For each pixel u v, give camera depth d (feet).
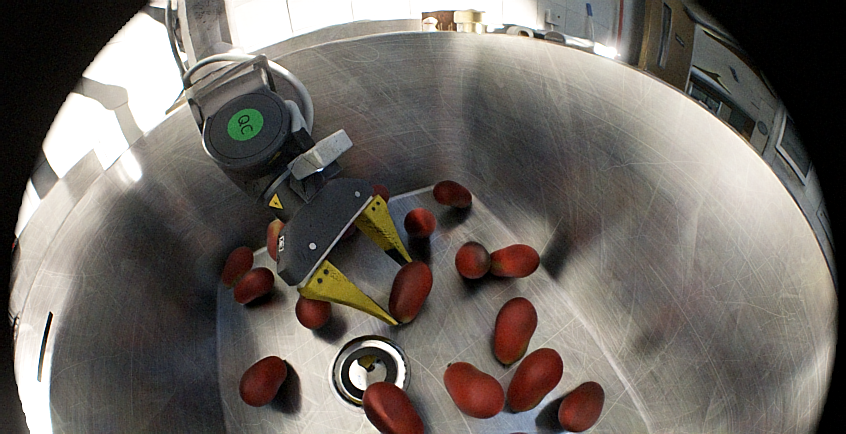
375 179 1.235
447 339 0.930
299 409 0.803
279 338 0.954
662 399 0.610
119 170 0.377
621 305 0.731
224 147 0.337
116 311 0.386
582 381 0.810
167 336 0.620
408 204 1.347
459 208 1.313
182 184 0.722
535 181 0.895
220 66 0.301
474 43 0.690
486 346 0.909
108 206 0.350
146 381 0.442
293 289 1.080
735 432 0.259
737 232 0.258
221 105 0.294
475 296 1.021
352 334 0.955
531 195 0.954
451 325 0.959
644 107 0.348
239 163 0.367
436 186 1.161
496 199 1.189
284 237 0.619
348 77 0.749
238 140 0.347
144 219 0.577
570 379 0.819
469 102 0.965
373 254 1.161
